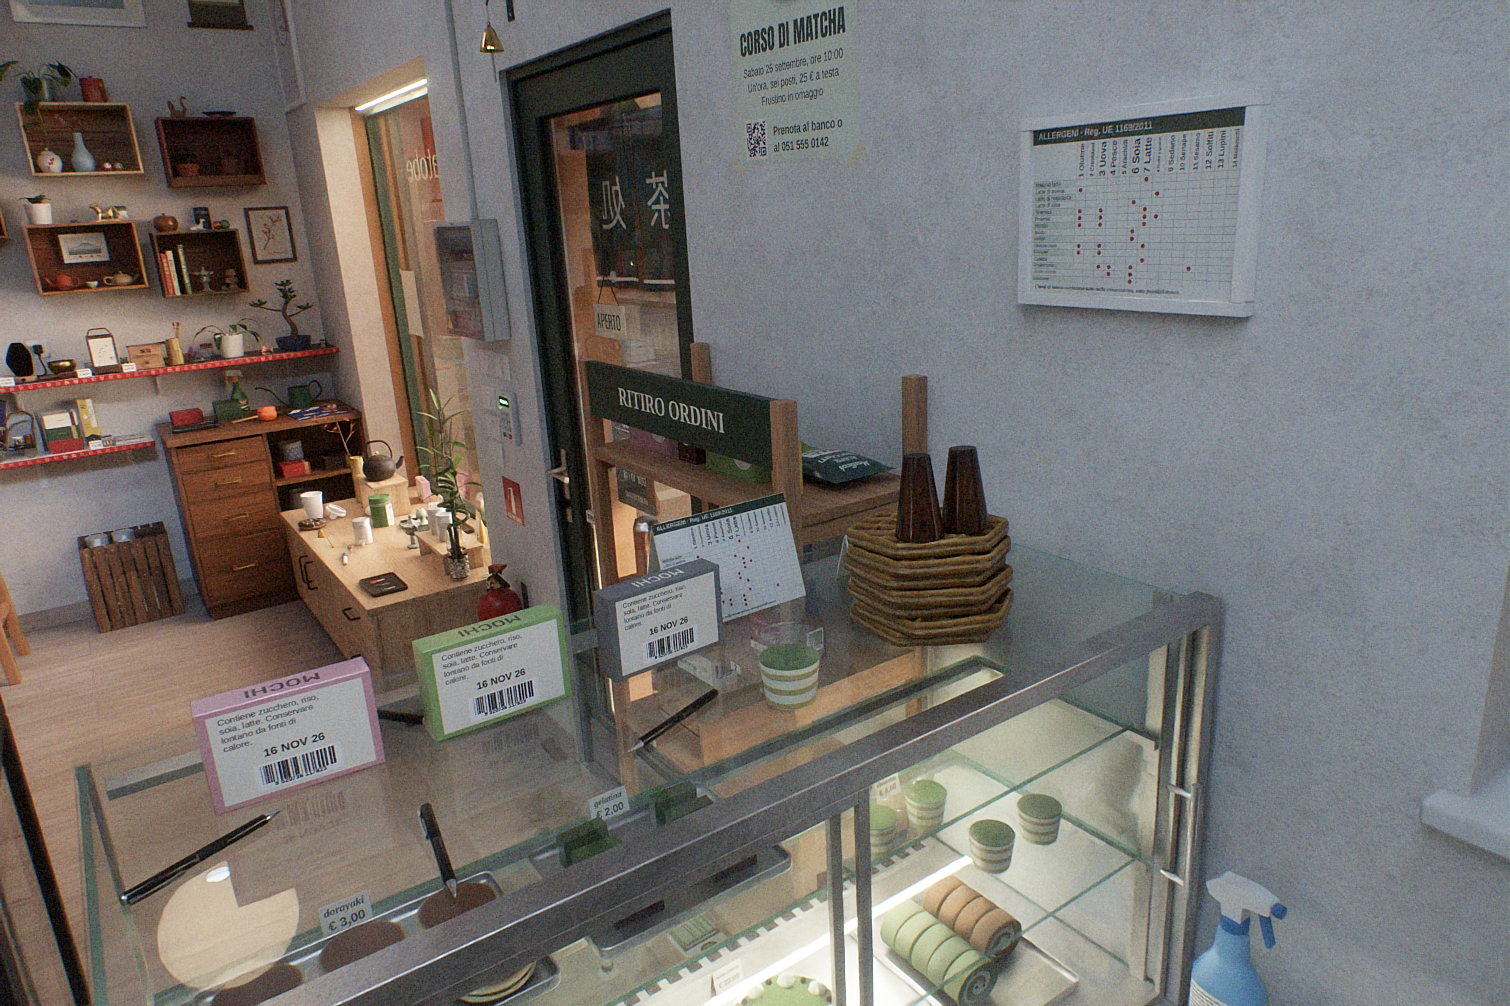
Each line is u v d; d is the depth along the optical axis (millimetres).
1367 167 1026
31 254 4335
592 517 2987
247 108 4848
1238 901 1241
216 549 4679
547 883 782
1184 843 1335
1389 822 1147
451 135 3141
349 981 692
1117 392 1328
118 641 4595
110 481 4840
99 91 4402
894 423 1705
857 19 1580
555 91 2567
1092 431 1374
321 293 5107
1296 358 1125
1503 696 1069
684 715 1015
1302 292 1105
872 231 1652
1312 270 1091
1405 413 1044
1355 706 1152
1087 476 1396
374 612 3489
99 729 3780
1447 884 1108
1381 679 1121
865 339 1722
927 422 1638
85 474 4775
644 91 2232
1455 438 1011
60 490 4731
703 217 2059
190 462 4542
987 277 1470
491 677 1022
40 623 4786
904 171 1564
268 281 5055
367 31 3617
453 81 2976
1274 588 1203
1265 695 1242
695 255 2114
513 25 2610
